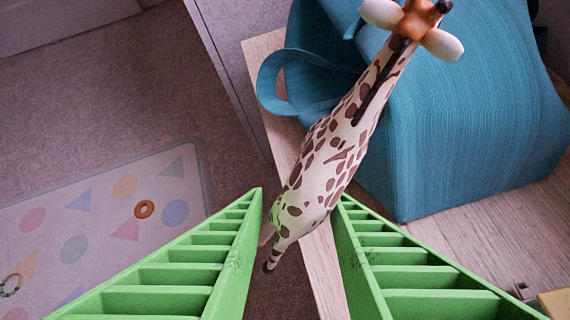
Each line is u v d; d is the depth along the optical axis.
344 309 0.289
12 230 1.180
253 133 0.891
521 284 0.259
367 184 0.309
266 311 0.874
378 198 0.312
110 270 1.018
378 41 0.287
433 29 0.088
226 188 1.116
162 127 1.341
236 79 0.718
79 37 1.884
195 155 1.214
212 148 1.227
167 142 1.289
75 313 0.066
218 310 0.067
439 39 0.087
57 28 1.832
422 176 0.283
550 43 0.398
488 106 0.248
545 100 0.251
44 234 1.143
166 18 1.819
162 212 1.101
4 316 1.000
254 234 0.125
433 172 0.282
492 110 0.249
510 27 0.252
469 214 0.314
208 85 1.434
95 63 1.701
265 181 1.102
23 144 1.447
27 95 1.655
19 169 1.363
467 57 0.248
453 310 0.069
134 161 1.255
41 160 1.368
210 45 0.634
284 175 0.378
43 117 1.529
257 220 0.135
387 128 0.251
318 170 0.119
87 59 1.737
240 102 0.779
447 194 0.300
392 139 0.253
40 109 1.568
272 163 1.138
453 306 0.069
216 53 0.652
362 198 0.344
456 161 0.275
